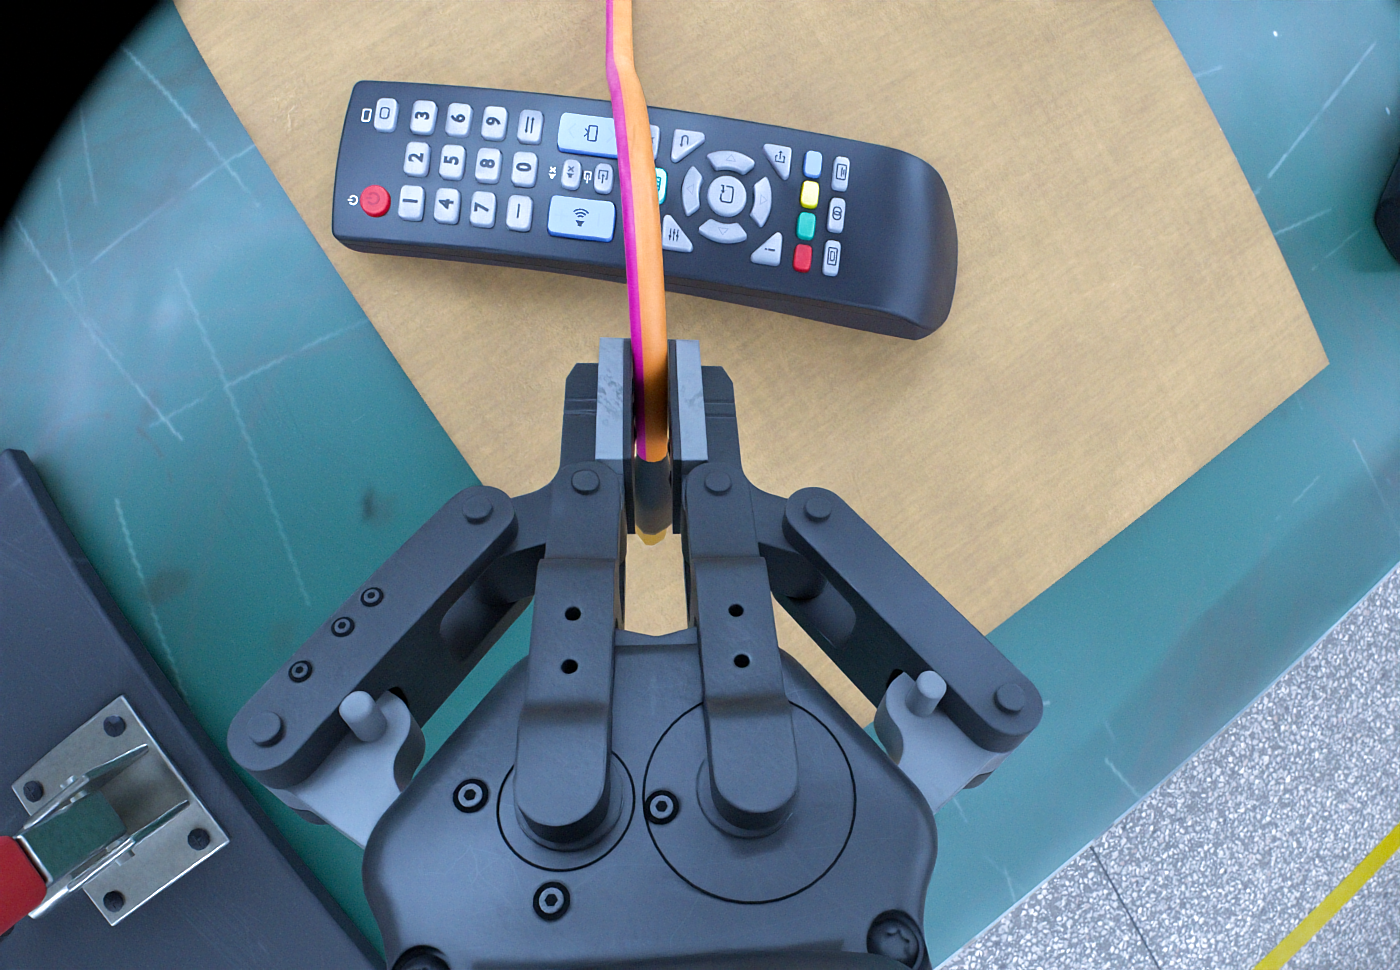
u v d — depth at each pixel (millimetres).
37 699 193
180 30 190
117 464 203
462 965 93
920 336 241
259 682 220
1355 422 299
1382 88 286
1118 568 280
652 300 150
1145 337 267
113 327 198
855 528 139
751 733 107
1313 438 294
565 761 101
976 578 263
